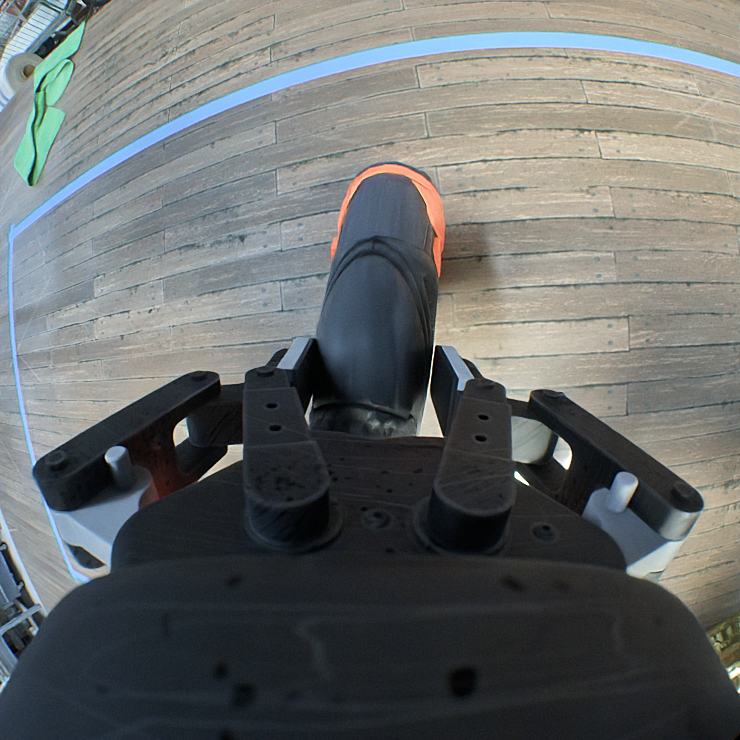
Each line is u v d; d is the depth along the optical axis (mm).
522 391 198
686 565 177
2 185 328
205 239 238
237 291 236
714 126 137
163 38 230
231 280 236
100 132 259
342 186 209
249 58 212
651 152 157
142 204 251
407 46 185
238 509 53
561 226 181
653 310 172
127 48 242
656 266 168
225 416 97
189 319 249
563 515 53
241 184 226
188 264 244
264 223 225
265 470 50
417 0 176
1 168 329
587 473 74
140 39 237
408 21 181
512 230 188
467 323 202
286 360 116
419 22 179
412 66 187
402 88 191
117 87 249
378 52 190
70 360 298
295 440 63
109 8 247
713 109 134
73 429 311
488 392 98
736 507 163
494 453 61
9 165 320
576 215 177
